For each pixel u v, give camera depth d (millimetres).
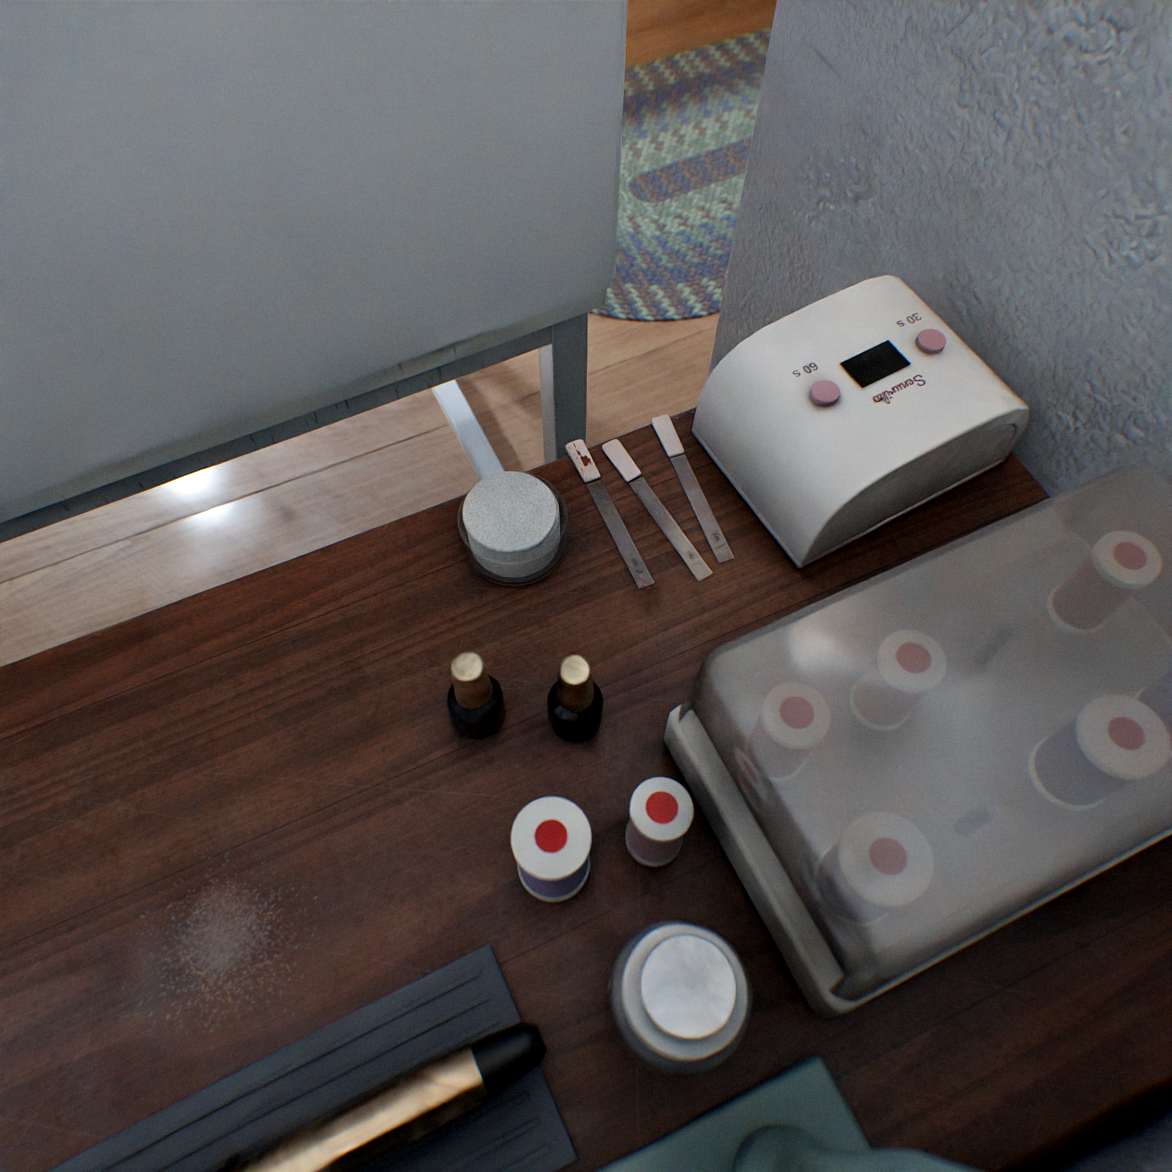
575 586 598
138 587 1461
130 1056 476
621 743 550
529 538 570
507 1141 455
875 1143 458
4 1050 479
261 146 493
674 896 511
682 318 1709
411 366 679
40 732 555
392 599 594
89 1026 483
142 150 469
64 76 429
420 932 503
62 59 424
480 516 577
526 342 728
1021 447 663
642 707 560
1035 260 589
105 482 641
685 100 1983
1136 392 557
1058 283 580
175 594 1456
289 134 495
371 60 483
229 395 619
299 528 1510
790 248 838
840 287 790
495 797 535
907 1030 481
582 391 809
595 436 1593
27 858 521
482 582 600
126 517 1520
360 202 546
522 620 587
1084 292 564
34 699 564
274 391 633
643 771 542
